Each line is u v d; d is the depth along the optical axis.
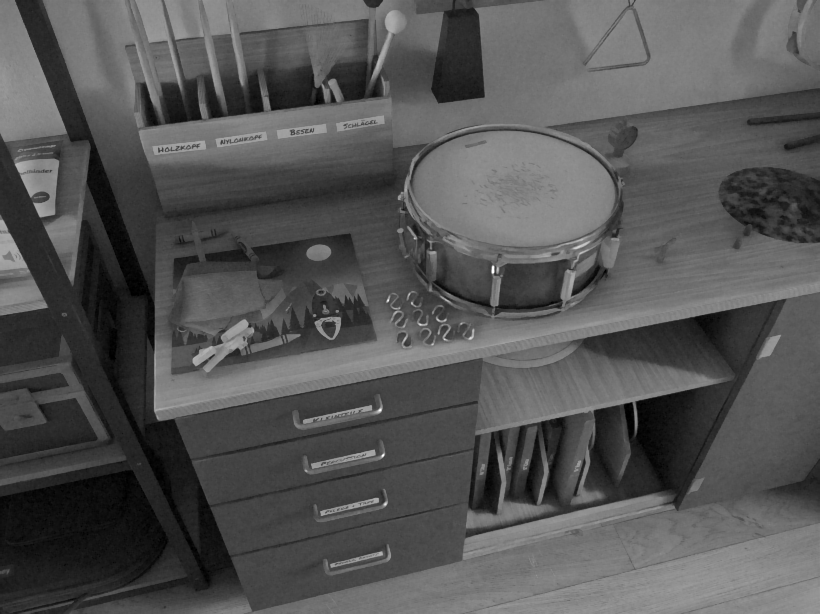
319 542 1.526
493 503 1.863
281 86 1.436
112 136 1.438
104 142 1.443
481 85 1.461
